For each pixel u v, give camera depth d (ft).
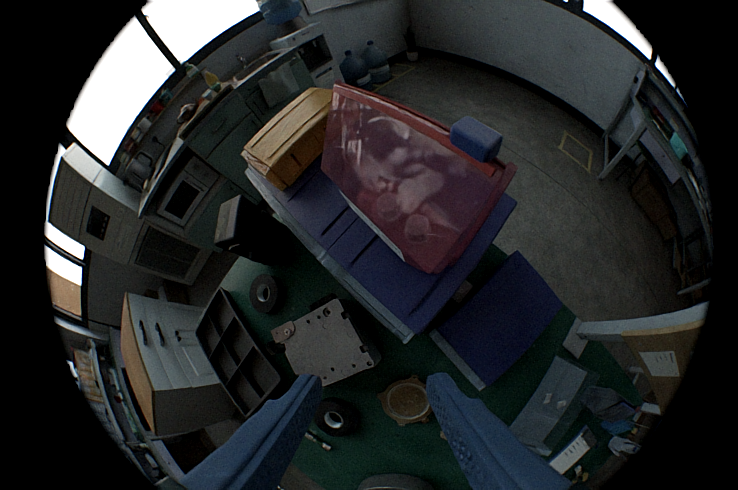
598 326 0.580
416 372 0.903
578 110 3.593
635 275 2.224
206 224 3.557
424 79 5.471
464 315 0.806
